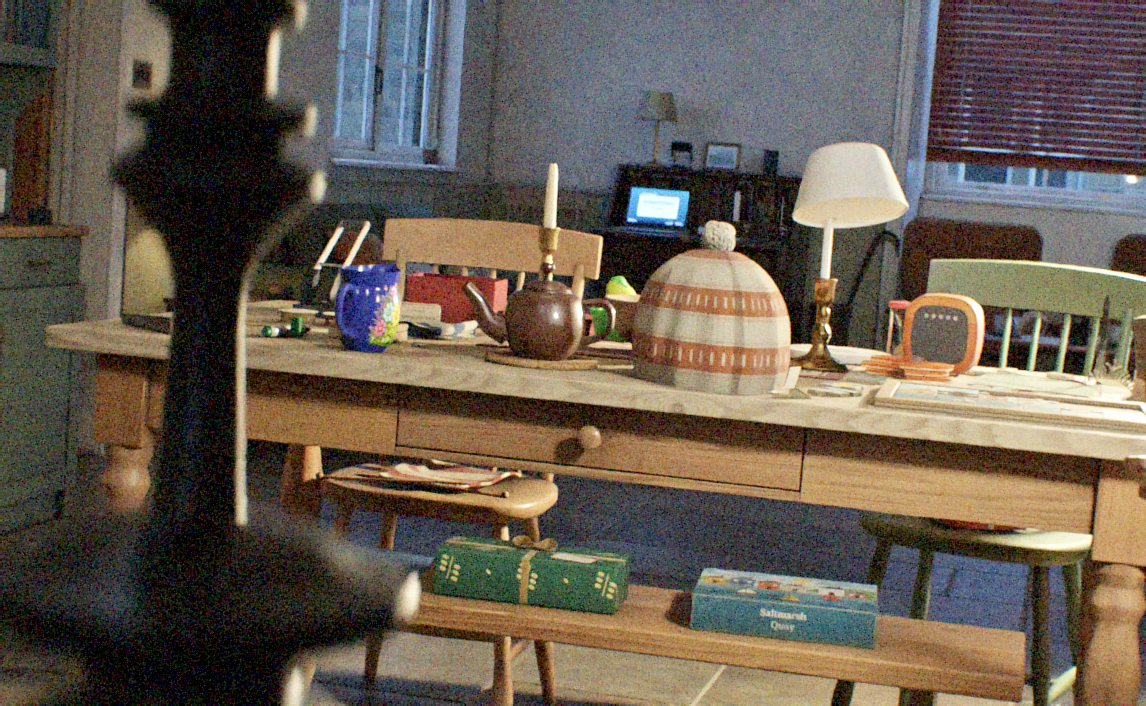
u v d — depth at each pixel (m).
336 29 8.305
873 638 2.663
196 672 0.331
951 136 10.232
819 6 10.064
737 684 4.237
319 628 0.328
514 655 3.634
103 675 0.344
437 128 10.034
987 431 2.659
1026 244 9.728
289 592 0.335
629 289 3.487
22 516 5.311
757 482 2.802
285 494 3.766
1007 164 10.164
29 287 5.186
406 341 3.191
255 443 7.141
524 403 2.880
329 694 3.918
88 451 6.604
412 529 5.720
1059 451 2.637
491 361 2.950
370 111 9.142
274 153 0.343
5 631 0.327
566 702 3.990
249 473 6.484
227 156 0.336
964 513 2.735
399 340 3.169
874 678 2.608
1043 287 3.952
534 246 3.947
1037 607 3.569
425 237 3.985
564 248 3.924
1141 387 3.104
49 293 5.246
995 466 2.719
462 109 10.059
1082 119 10.060
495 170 10.555
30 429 5.223
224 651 0.320
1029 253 9.727
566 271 3.920
